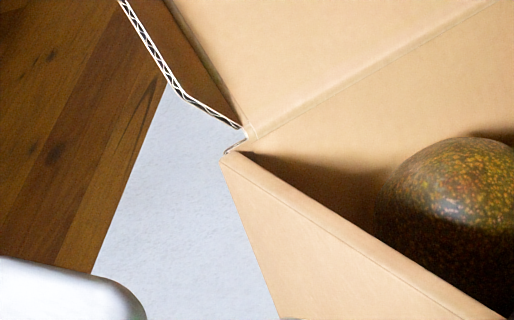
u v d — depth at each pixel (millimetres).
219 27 552
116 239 748
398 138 577
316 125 555
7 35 3806
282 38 555
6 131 3201
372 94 564
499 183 529
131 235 746
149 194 781
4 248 2684
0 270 85
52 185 2861
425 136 584
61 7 3857
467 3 576
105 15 3671
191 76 523
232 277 675
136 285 699
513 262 529
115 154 2890
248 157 544
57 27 3719
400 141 578
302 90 550
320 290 502
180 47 533
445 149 543
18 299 84
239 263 684
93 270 727
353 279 463
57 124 3134
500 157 539
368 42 562
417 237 531
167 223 745
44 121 3175
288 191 495
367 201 578
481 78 590
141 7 521
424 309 418
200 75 534
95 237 2599
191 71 527
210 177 775
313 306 520
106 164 2862
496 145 547
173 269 700
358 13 565
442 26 572
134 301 87
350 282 468
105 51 3436
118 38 3485
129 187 797
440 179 529
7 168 3014
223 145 804
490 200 524
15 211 2812
